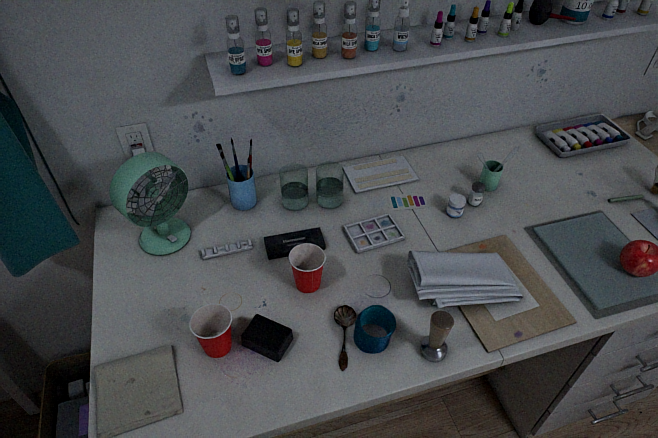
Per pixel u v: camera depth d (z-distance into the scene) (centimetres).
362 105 134.6
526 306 108.7
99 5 98.3
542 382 147.8
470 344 102.6
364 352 101.1
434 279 104.7
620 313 108.4
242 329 104.6
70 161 119.7
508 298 108.0
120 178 104.7
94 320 105.7
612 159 146.8
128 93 112.4
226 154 132.1
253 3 107.1
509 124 157.1
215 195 133.9
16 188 104.5
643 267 109.6
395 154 147.4
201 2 103.7
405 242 122.5
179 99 117.2
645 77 161.3
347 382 96.4
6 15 94.6
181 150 127.0
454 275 106.5
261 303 109.3
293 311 107.9
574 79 152.1
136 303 108.9
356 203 132.2
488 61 137.3
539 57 141.9
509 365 164.5
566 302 110.3
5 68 101.0
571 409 151.3
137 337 102.9
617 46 148.1
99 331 103.9
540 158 146.8
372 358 100.1
